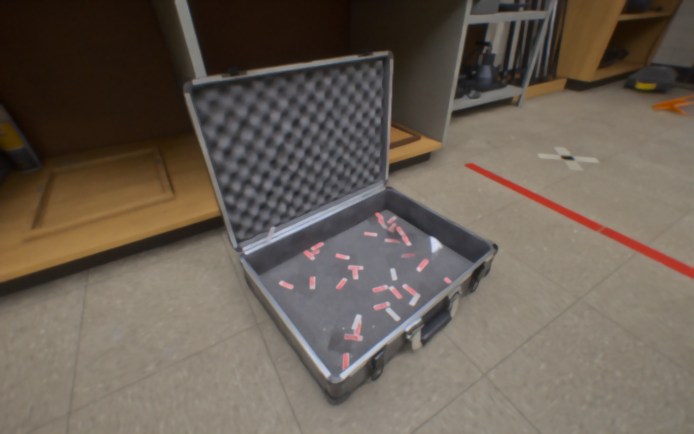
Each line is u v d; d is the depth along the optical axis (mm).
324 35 1332
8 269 618
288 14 1218
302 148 667
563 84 2018
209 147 543
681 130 1430
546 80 1998
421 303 633
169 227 739
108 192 859
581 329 592
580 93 1970
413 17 1047
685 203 939
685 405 482
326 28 1321
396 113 1283
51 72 953
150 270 732
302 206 736
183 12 554
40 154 1036
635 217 884
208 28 1105
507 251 773
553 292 666
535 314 621
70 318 624
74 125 1045
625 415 471
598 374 522
